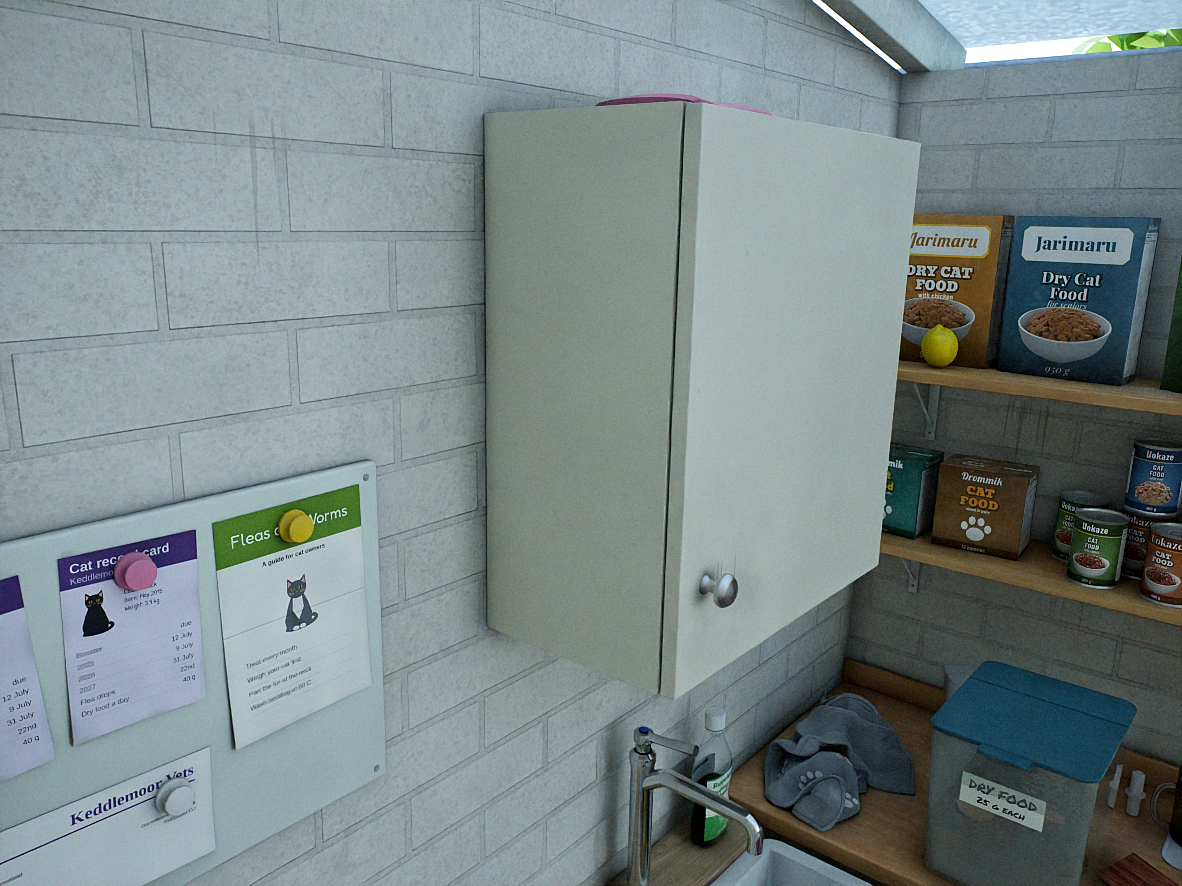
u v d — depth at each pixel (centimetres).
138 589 72.6
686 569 90.3
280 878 91.7
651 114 82.6
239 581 81.1
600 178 87.2
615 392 90.5
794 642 176.8
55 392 68.2
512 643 112.9
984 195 165.8
